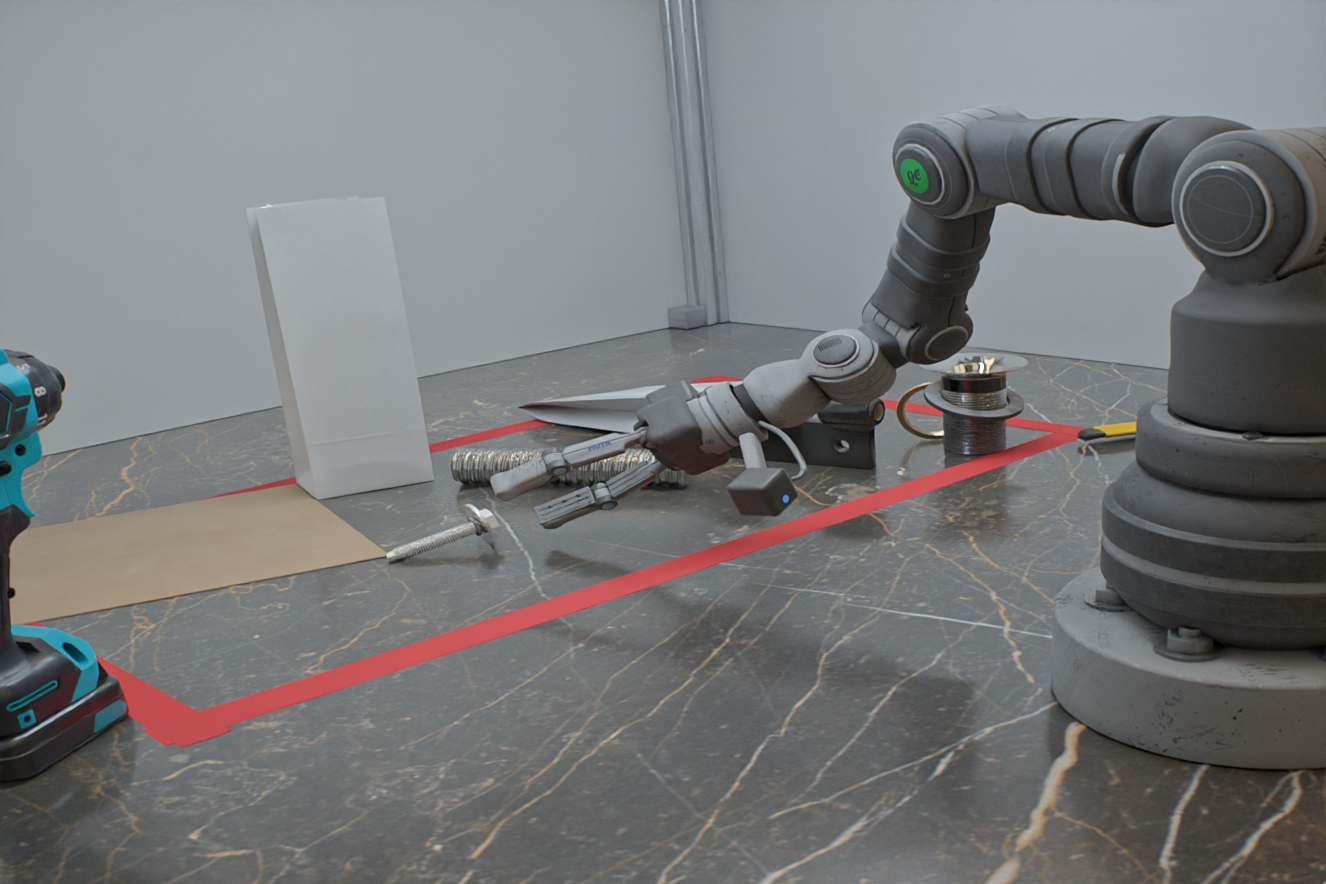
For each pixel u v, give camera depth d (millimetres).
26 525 594
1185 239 535
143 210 1162
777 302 1532
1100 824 498
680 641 697
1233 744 525
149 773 579
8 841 521
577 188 1452
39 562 855
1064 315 1290
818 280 1482
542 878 487
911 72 1315
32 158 1089
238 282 1234
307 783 566
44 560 858
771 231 1505
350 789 560
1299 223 488
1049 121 616
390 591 789
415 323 1363
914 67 1311
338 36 1240
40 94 1081
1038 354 1324
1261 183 491
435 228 1353
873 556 802
